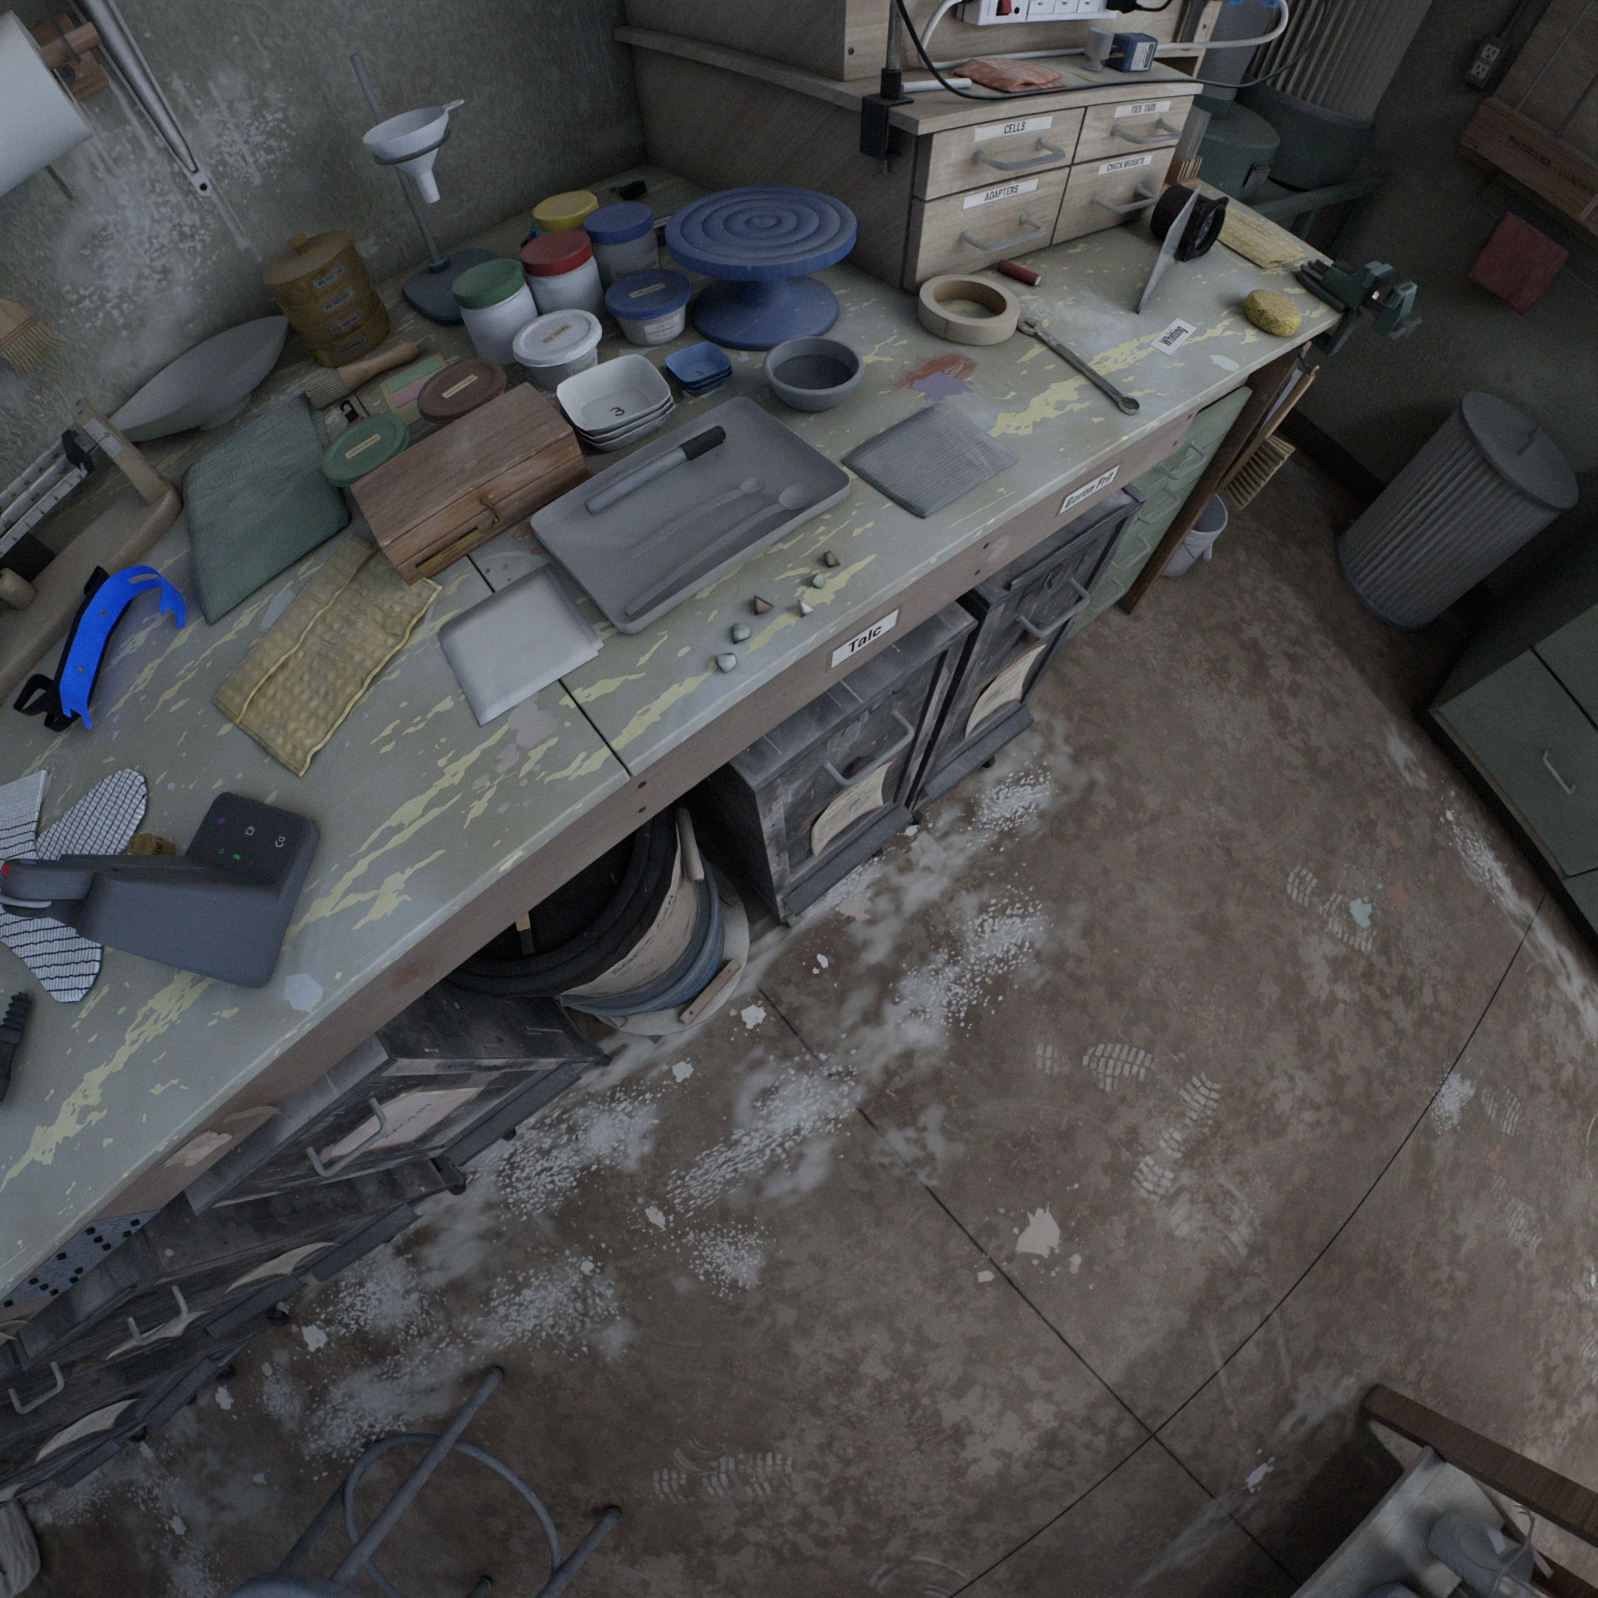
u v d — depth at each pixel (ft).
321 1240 2.726
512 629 1.648
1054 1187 3.913
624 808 1.709
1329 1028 4.165
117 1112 1.256
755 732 1.886
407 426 1.740
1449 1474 2.519
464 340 2.065
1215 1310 3.601
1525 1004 4.139
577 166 2.358
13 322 1.278
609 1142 4.021
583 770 1.530
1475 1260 3.541
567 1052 3.403
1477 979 4.225
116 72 1.059
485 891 1.537
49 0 0.810
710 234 1.714
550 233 1.841
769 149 1.994
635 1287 3.734
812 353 1.864
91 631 1.607
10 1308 1.190
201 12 1.084
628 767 1.536
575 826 1.604
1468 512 3.997
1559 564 3.994
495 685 1.598
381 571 1.719
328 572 1.721
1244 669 5.057
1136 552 4.184
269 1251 2.259
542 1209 3.877
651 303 1.869
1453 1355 3.320
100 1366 2.080
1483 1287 3.465
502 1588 2.992
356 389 2.008
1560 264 2.802
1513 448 3.592
